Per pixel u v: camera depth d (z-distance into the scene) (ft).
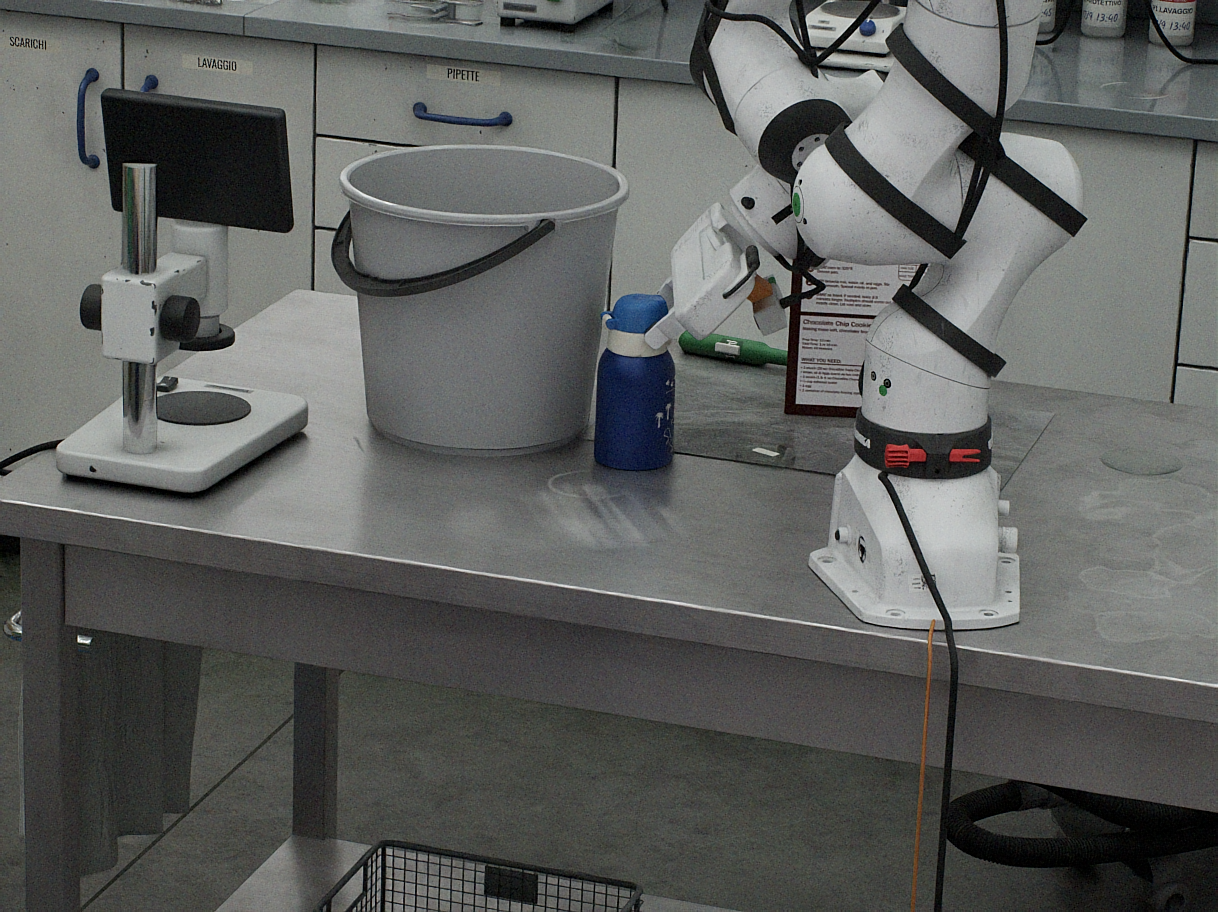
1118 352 15.795
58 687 10.923
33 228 17.352
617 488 10.970
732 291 10.701
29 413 17.660
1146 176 15.526
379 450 11.231
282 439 11.193
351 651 10.596
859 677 10.097
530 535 10.544
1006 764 10.031
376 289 11.025
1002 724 10.000
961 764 10.075
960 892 14.820
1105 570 10.439
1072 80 15.910
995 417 11.762
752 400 11.841
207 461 10.768
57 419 17.619
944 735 10.066
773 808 15.551
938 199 9.857
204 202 10.998
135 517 10.568
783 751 16.146
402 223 10.964
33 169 17.258
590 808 15.482
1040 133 15.621
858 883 14.867
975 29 9.566
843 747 10.176
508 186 11.713
